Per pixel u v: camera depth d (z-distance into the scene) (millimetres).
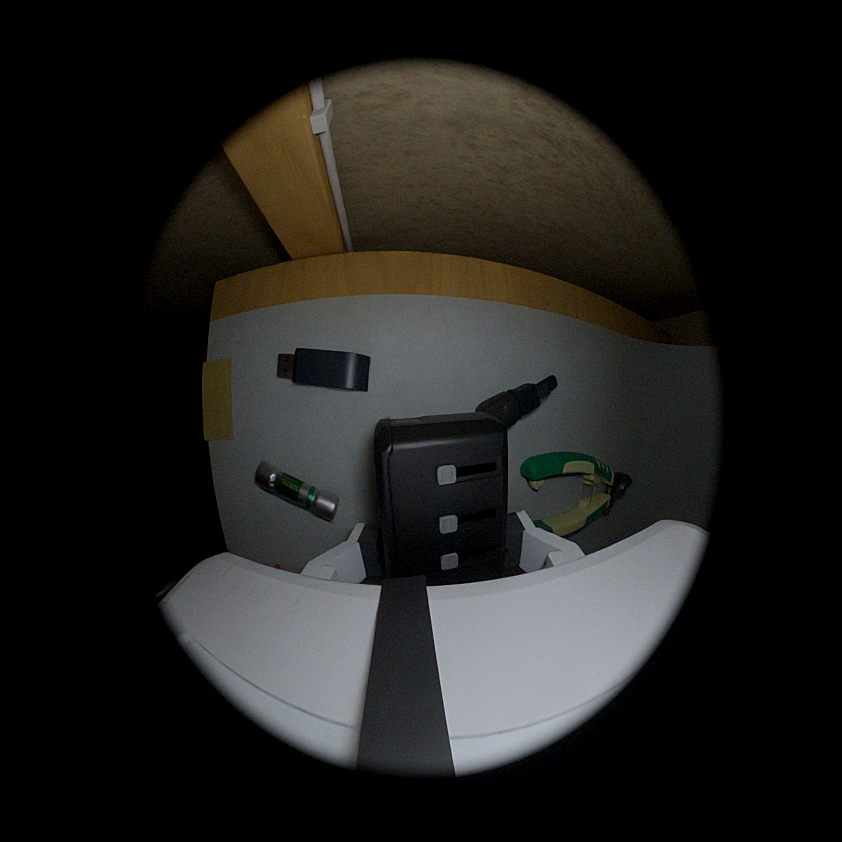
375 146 72
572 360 145
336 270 120
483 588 51
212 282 142
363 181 95
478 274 133
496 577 83
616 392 155
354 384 117
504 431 82
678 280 108
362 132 63
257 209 91
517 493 142
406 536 77
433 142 72
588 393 149
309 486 115
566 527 133
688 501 129
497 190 101
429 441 77
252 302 112
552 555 64
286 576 57
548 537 74
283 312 116
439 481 77
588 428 150
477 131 63
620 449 159
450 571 80
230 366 111
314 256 118
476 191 104
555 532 131
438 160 83
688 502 129
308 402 121
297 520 123
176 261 90
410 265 126
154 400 481
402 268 126
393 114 55
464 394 134
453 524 79
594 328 148
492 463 92
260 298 113
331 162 62
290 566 123
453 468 78
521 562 84
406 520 76
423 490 77
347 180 92
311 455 123
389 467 75
